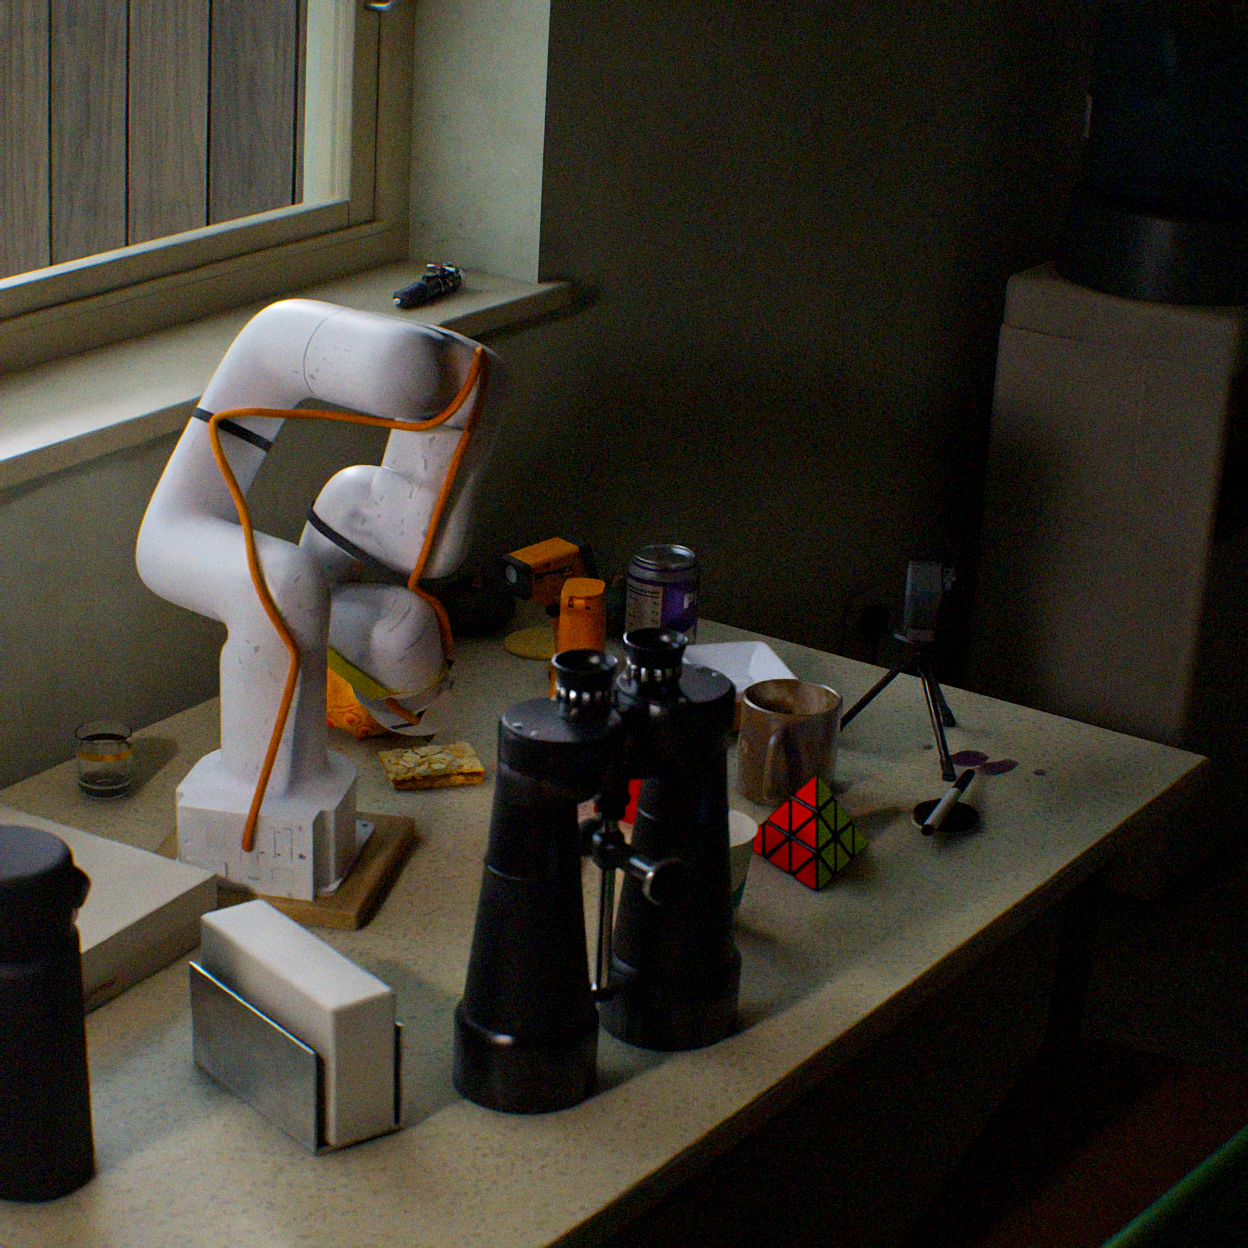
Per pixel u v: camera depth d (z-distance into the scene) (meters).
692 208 2.976
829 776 2.347
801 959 2.094
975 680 3.729
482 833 2.275
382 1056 1.802
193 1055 1.908
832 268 3.263
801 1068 1.950
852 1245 2.934
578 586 2.408
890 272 3.384
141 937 1.995
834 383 3.348
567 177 2.770
